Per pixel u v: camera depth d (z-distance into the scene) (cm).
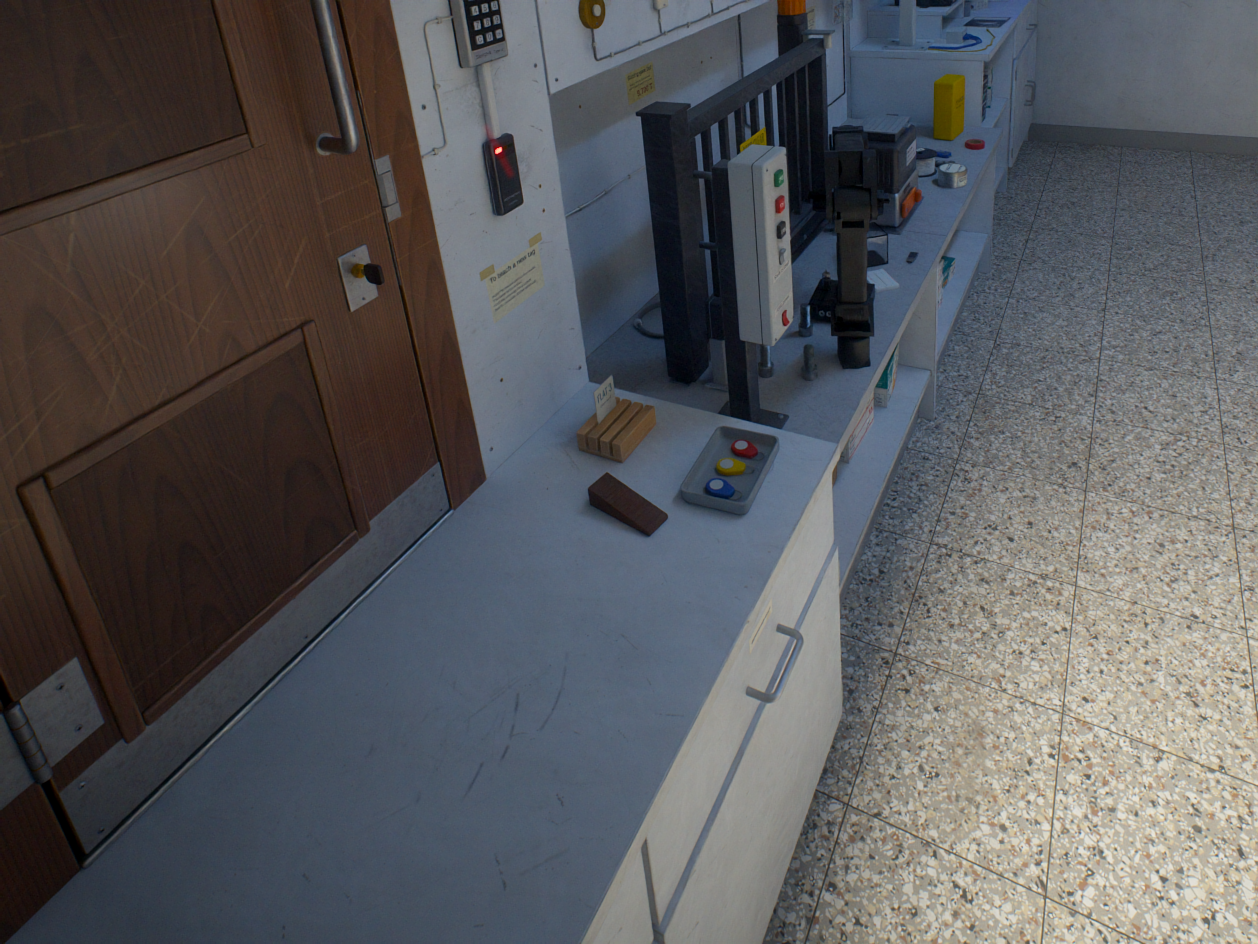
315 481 93.7
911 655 159.3
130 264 74.2
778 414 143.8
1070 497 194.8
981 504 194.8
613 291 173.2
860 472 185.6
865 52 299.8
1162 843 127.1
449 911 70.2
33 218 66.7
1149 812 131.1
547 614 97.6
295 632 93.3
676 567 102.8
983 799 134.4
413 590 102.4
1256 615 162.2
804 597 116.6
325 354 93.7
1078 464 204.9
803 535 113.6
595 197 164.2
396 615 99.1
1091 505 191.9
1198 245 309.3
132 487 75.9
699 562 103.3
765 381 154.2
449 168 108.6
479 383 117.5
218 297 81.8
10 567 68.3
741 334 130.1
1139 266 297.5
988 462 208.1
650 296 187.3
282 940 69.3
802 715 118.8
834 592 128.3
